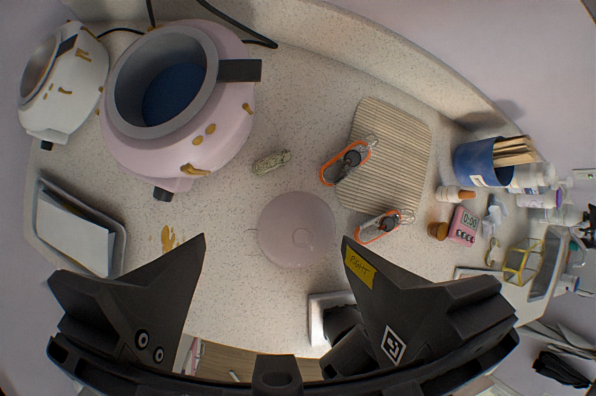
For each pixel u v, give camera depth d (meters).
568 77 0.120
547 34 0.098
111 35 0.237
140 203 0.264
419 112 0.350
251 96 0.204
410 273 0.083
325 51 0.302
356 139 0.321
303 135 0.310
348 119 0.323
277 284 0.304
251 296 0.297
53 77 0.130
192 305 0.279
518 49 0.150
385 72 0.309
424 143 0.347
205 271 0.284
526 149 0.228
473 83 0.259
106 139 0.165
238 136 0.225
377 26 0.226
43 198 0.191
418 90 0.322
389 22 0.219
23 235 0.189
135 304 0.052
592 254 0.550
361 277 0.100
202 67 0.224
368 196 0.326
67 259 0.212
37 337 0.171
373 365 0.174
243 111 0.200
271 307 0.303
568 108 0.161
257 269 0.299
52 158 0.219
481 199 0.387
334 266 0.321
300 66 0.308
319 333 0.300
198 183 0.282
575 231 0.473
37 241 0.204
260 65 0.179
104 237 0.223
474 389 1.736
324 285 0.318
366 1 0.196
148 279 0.064
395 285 0.076
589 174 0.228
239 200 0.294
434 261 0.360
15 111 0.138
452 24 0.177
